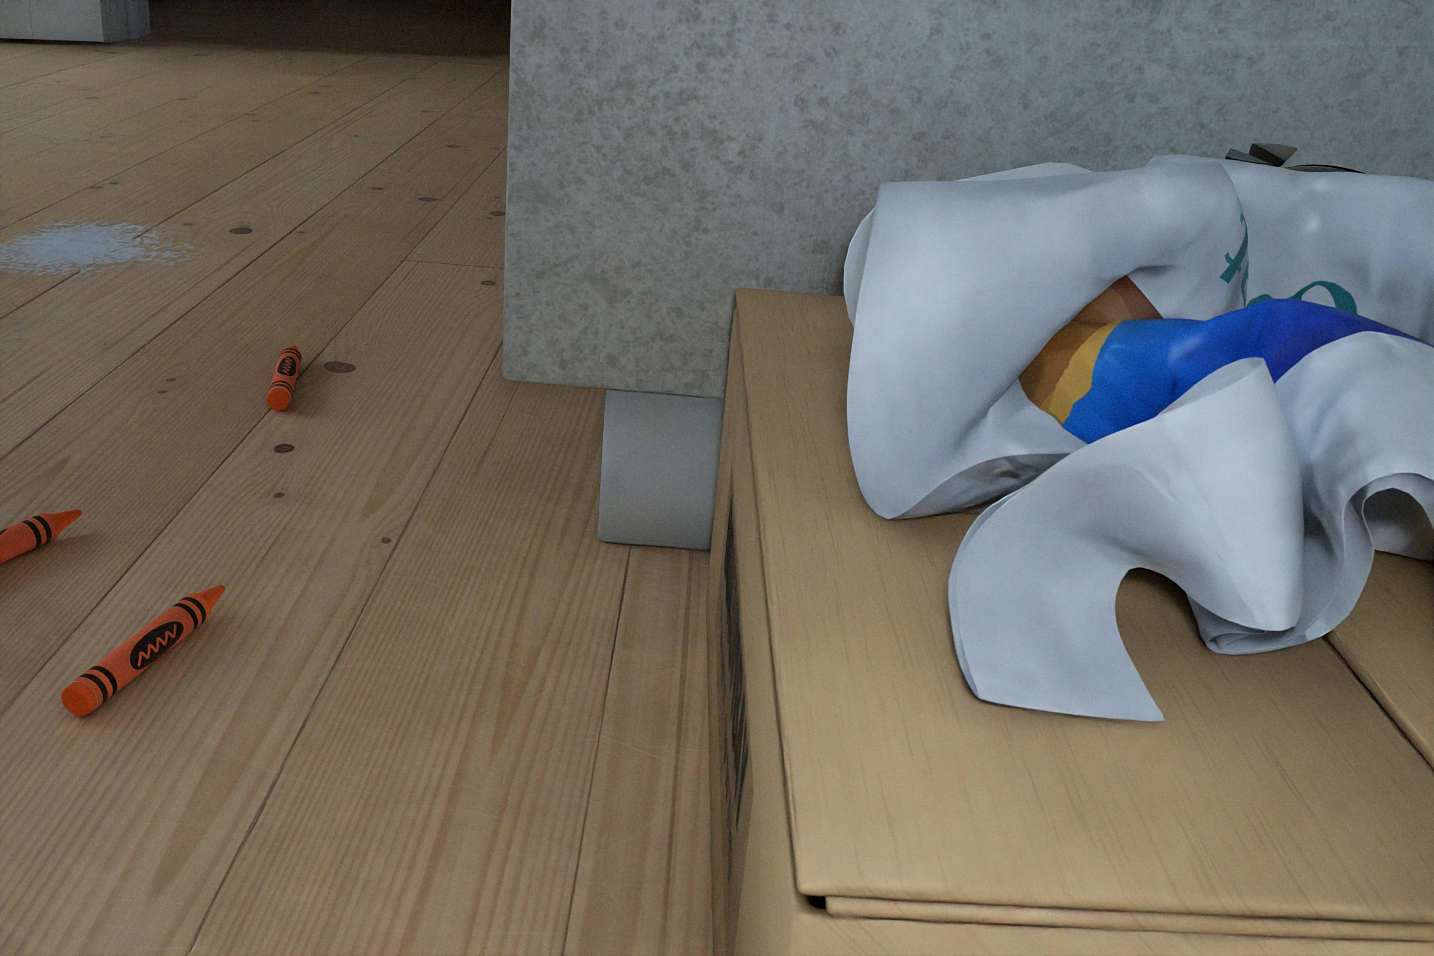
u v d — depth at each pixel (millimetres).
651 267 620
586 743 534
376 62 2220
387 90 1963
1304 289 432
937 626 325
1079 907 241
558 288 626
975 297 372
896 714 288
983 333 375
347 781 499
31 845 451
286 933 426
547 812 493
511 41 581
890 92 585
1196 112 586
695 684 580
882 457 384
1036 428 399
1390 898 245
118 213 1211
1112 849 252
